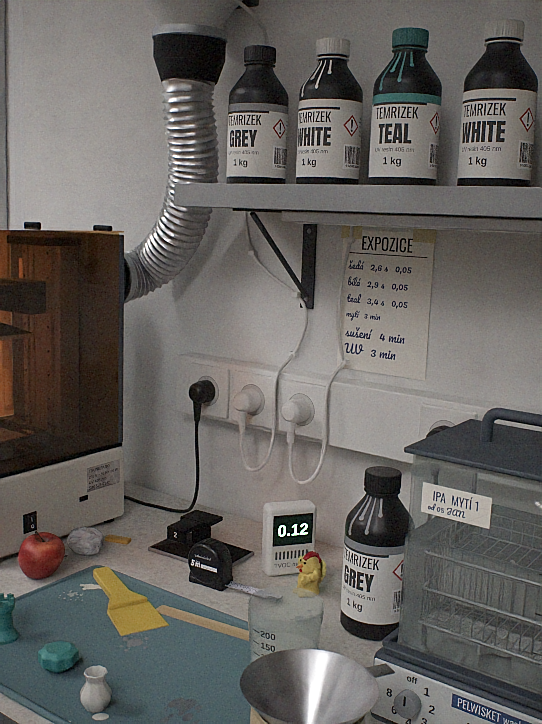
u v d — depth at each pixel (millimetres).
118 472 1364
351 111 1094
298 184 1049
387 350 1230
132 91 1479
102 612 1061
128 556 1247
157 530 1353
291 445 1264
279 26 1277
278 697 745
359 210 1001
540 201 870
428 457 789
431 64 1138
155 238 1351
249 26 1311
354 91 1092
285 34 1273
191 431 1492
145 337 1533
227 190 1118
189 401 1415
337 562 1253
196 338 1458
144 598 1080
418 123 1014
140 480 1588
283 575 1201
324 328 1295
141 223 1504
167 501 1491
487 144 959
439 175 1151
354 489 1298
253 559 1253
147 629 1020
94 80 1533
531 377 1107
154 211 1481
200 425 1477
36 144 1652
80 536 1238
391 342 1224
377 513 1004
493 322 1130
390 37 1169
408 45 1020
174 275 1398
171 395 1511
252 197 1094
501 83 944
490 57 959
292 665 766
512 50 957
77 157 1585
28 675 909
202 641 998
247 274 1373
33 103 1643
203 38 1212
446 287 1165
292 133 1287
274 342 1357
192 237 1344
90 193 1575
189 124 1251
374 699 704
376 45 1183
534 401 1109
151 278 1385
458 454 783
